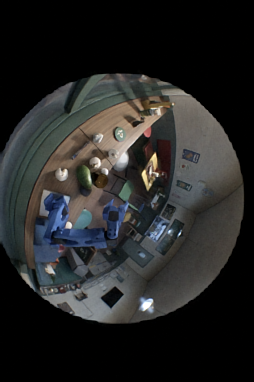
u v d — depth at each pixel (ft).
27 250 0.568
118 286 5.302
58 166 0.787
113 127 1.025
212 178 2.829
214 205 4.001
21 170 0.376
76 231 0.443
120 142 1.300
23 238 0.527
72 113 0.479
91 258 3.045
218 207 3.151
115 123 0.997
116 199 6.994
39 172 0.614
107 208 0.725
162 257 8.680
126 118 1.051
